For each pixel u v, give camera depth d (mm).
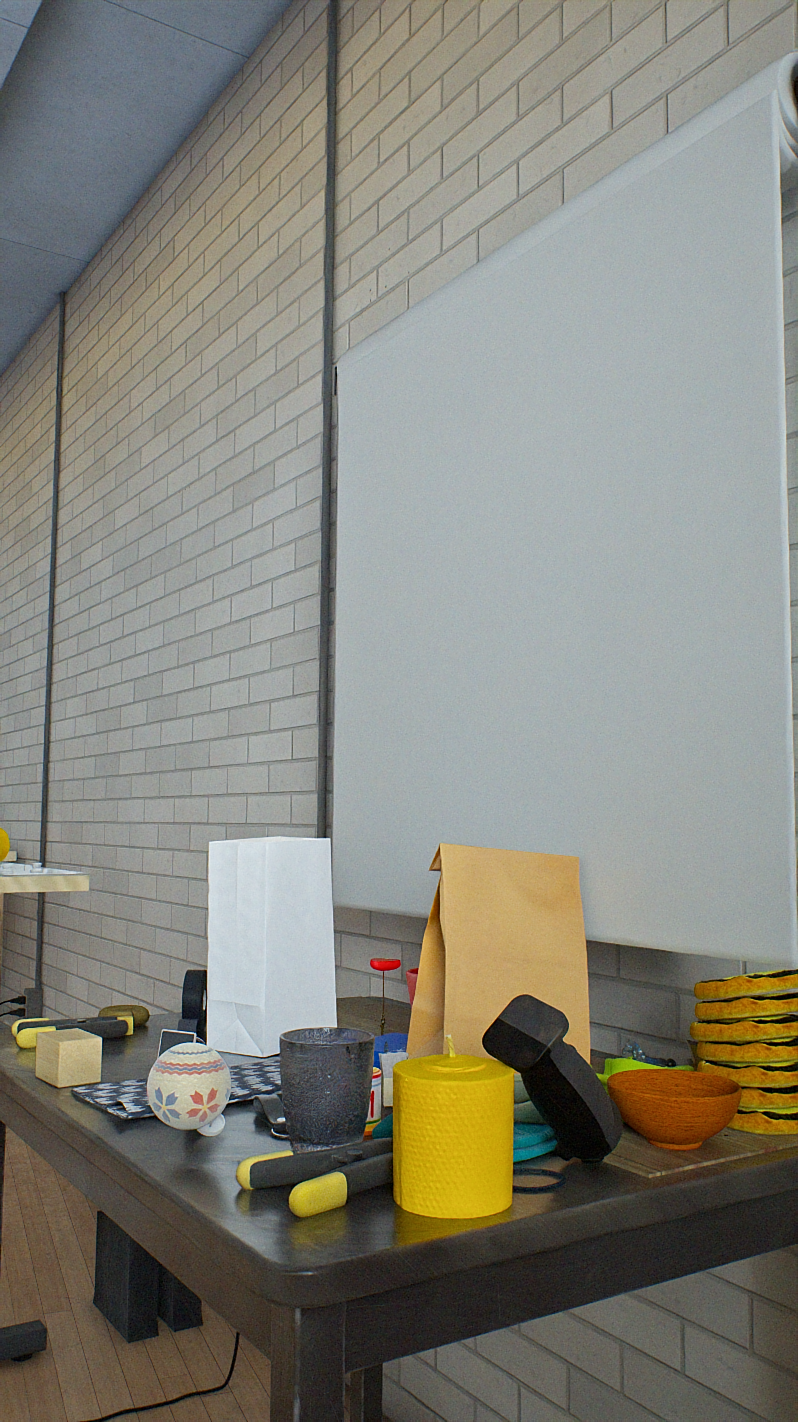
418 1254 797
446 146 2017
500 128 1883
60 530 3918
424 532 1692
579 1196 905
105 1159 1031
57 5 2604
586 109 1702
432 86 2067
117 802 3275
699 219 1262
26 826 4070
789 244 1372
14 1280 2521
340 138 2355
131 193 3383
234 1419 1944
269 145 2648
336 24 2385
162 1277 2343
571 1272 908
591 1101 942
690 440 1255
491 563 1548
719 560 1211
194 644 2859
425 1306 833
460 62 1994
